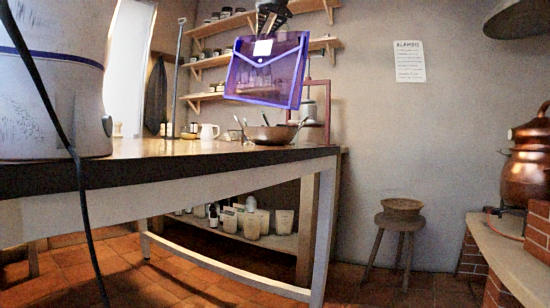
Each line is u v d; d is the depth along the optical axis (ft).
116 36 4.490
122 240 6.121
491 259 2.345
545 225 2.104
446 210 4.594
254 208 6.471
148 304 3.528
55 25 0.631
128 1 4.532
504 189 3.123
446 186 4.618
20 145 0.556
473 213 4.083
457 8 4.176
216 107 7.818
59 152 0.648
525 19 3.316
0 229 0.497
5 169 0.483
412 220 4.162
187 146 1.942
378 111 5.411
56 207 0.623
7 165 0.487
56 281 3.425
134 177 0.896
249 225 5.569
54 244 4.697
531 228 2.291
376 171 5.464
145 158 0.940
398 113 5.178
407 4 4.827
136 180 0.904
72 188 0.662
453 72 4.434
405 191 5.119
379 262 5.377
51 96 0.646
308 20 6.189
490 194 4.014
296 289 3.426
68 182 0.649
